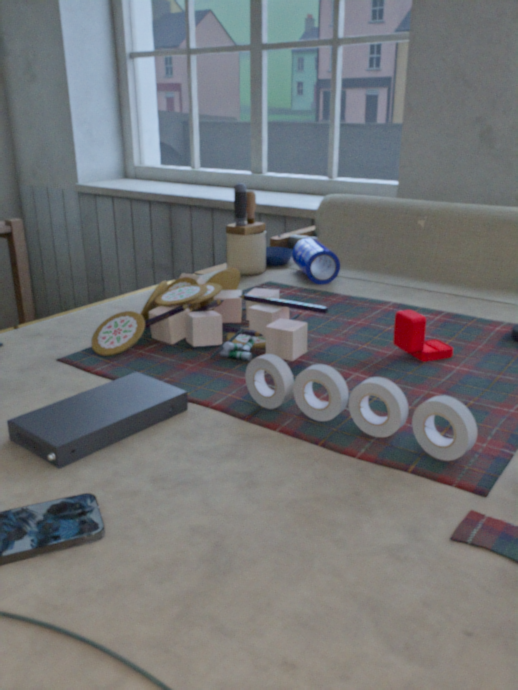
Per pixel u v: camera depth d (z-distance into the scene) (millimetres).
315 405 857
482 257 1502
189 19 2598
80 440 762
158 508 674
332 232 1722
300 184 2475
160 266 2673
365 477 728
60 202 2947
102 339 1106
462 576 577
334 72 2289
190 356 1077
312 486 711
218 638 511
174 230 2569
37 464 758
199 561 596
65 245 3014
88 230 2884
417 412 768
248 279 1560
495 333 1179
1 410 893
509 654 497
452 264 1538
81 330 1209
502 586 566
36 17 2698
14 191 3093
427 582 570
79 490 707
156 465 754
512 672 482
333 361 1053
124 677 478
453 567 588
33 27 2726
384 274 1589
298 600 549
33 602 550
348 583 568
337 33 2244
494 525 639
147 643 507
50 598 554
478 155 1794
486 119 1757
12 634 518
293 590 560
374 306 1340
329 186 2402
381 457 766
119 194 2663
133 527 644
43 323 1249
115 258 2829
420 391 942
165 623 526
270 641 508
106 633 517
